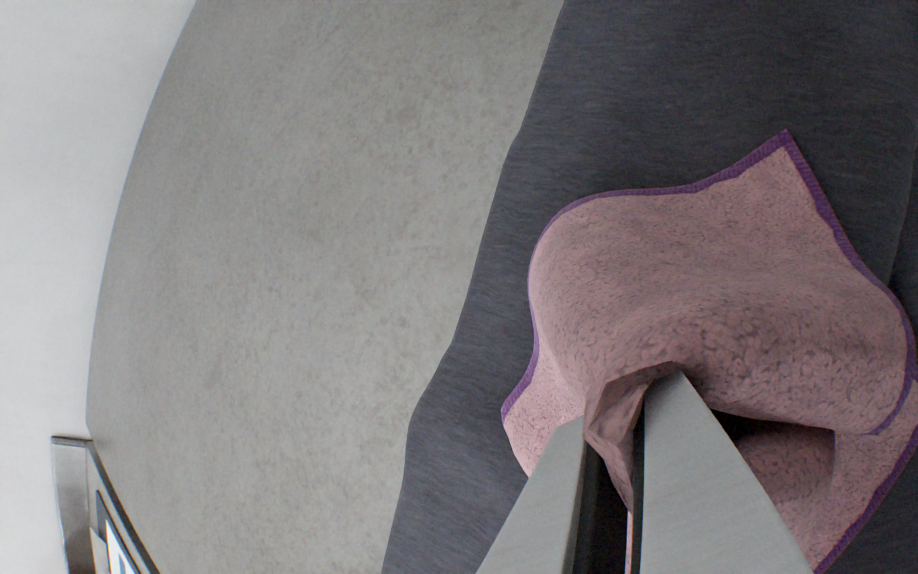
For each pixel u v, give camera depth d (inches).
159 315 15.95
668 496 2.02
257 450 11.87
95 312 21.30
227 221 13.75
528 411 7.16
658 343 2.78
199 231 14.73
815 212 5.00
